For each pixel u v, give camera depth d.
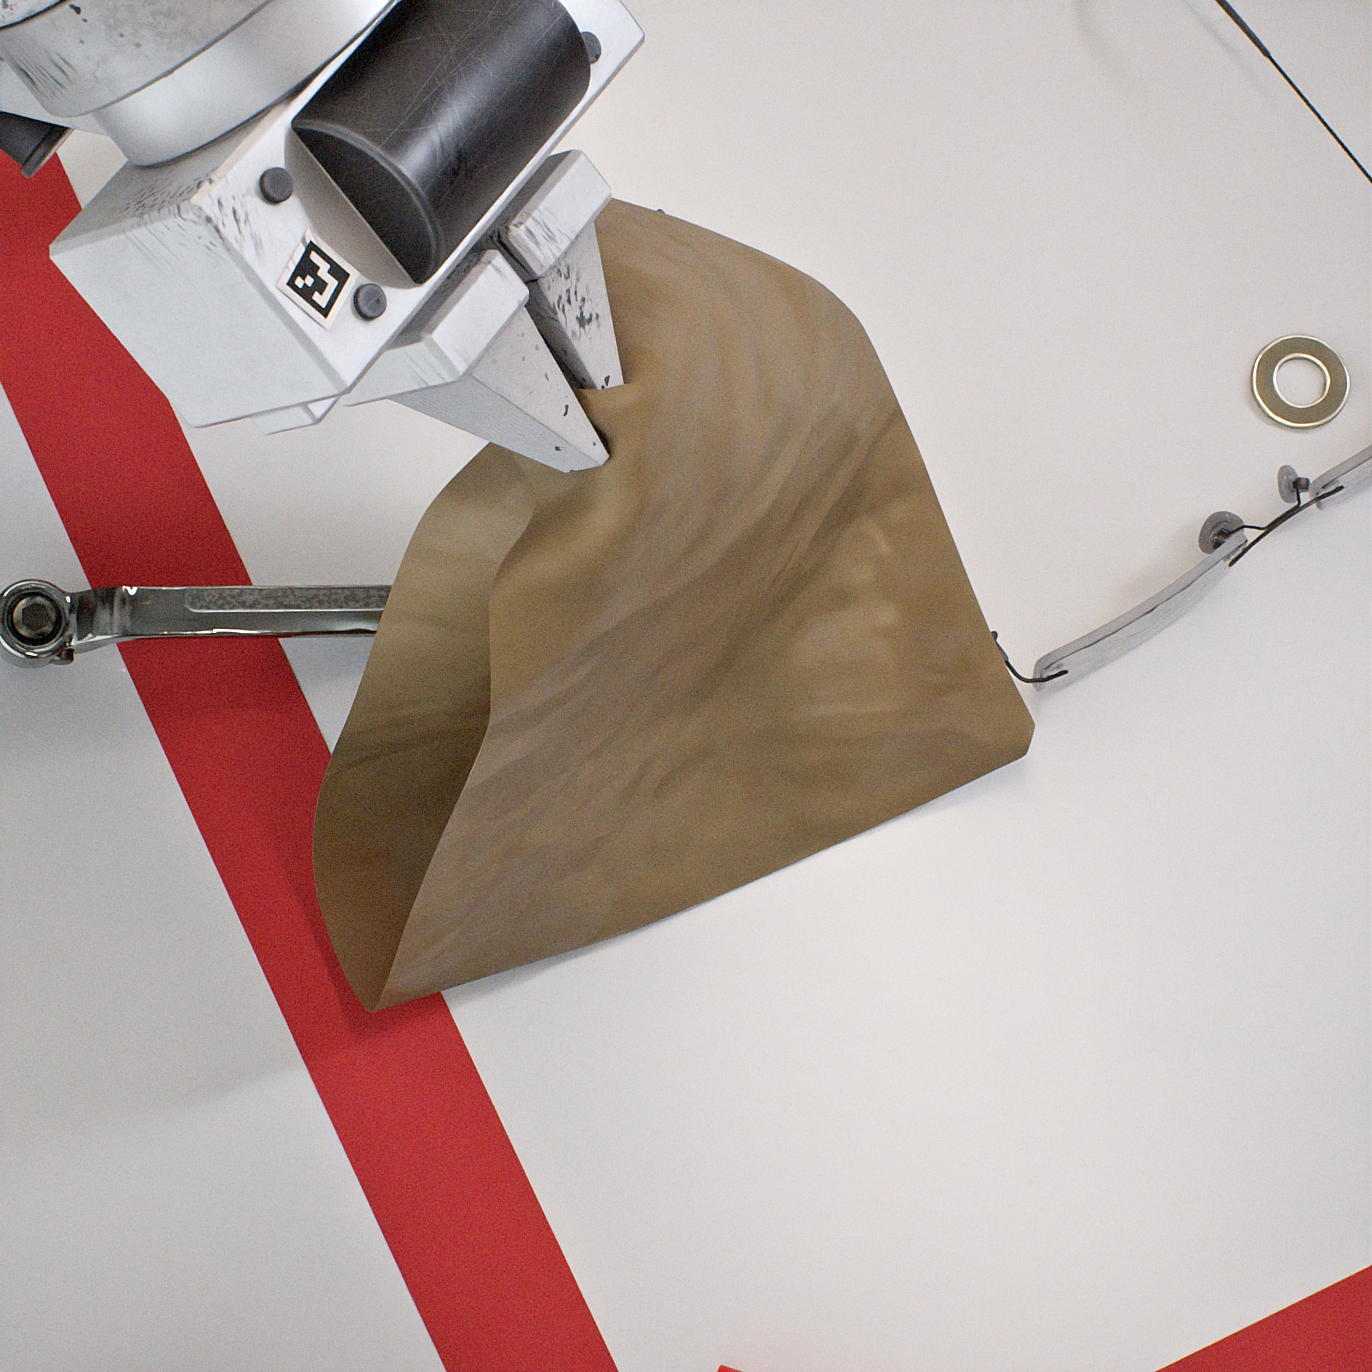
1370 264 0.898
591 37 0.678
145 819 0.866
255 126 0.633
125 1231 0.842
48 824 0.865
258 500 0.885
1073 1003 0.854
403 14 0.648
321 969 0.856
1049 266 0.898
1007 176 0.904
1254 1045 0.851
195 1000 0.855
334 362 0.637
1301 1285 0.837
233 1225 0.842
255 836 0.864
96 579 0.880
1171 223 0.901
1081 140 0.906
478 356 0.665
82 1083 0.850
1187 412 0.889
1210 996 0.854
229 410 0.662
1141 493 0.884
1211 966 0.856
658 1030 0.853
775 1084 0.850
